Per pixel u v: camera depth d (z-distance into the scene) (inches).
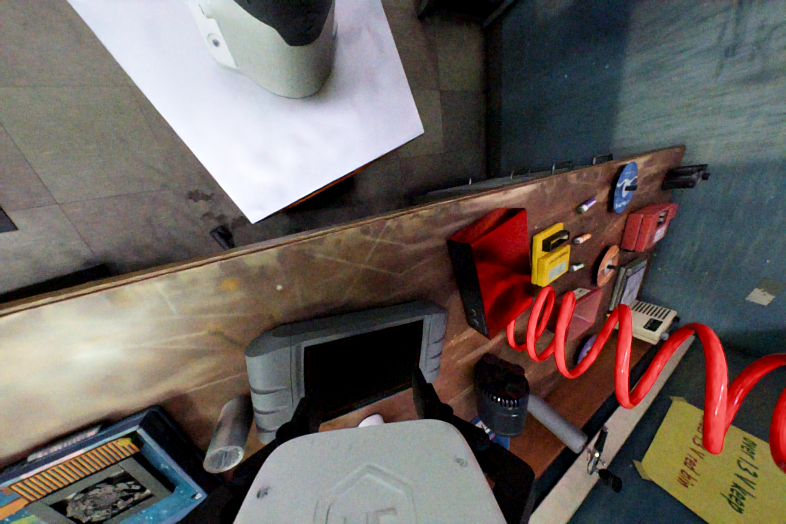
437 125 40.27
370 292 9.15
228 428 6.61
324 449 3.44
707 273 24.81
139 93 22.92
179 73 9.28
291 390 7.00
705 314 25.83
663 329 24.44
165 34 8.81
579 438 15.26
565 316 12.13
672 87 23.24
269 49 8.45
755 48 18.44
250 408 7.57
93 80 21.30
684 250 25.96
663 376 22.60
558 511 15.25
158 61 8.92
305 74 10.15
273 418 6.97
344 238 8.00
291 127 11.66
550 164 36.97
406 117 14.44
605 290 23.06
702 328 9.08
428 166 41.68
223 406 7.58
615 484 13.66
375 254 8.78
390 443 3.49
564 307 12.44
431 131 40.02
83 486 5.67
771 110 18.64
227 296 6.75
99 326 5.57
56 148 21.36
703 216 23.92
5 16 18.18
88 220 23.63
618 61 26.30
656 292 29.38
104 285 5.44
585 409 21.15
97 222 23.98
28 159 20.75
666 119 24.30
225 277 6.59
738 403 9.60
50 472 5.29
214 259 6.36
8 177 20.48
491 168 48.04
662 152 20.59
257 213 11.99
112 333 5.73
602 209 17.48
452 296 11.64
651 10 22.89
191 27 9.08
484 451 4.11
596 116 29.75
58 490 5.47
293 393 7.06
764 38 17.94
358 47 12.10
